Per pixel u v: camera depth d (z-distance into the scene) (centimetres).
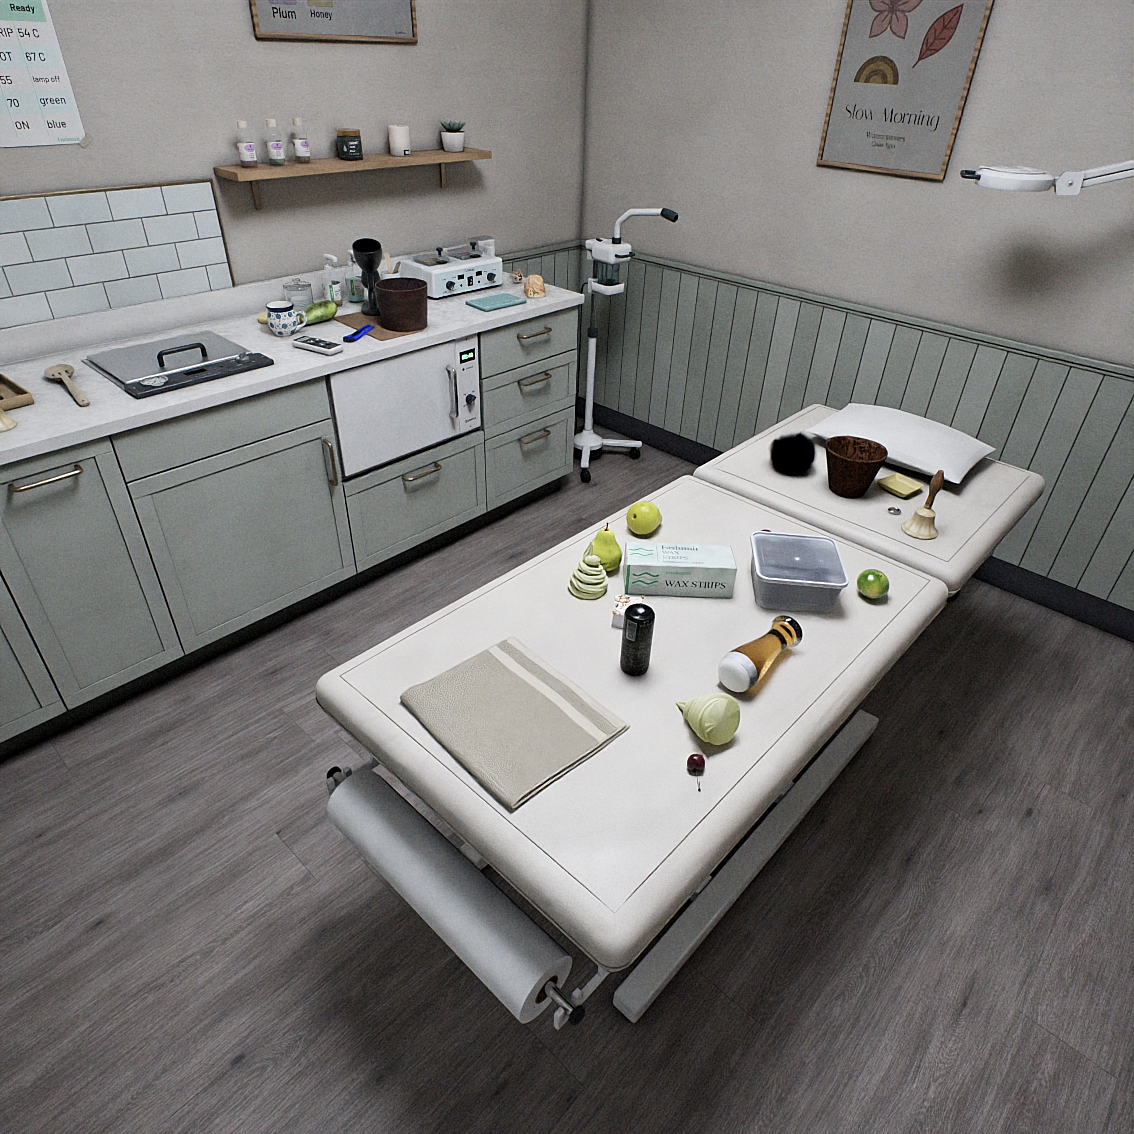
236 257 245.4
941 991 162.4
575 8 301.6
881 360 281.8
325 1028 152.5
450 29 267.0
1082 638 263.0
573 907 100.1
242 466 214.0
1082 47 210.1
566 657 139.0
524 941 112.3
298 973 161.2
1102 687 242.8
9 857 181.3
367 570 274.5
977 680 243.6
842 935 171.9
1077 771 213.8
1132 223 217.8
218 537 217.6
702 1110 142.8
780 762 121.1
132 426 186.3
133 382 199.9
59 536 185.9
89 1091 142.2
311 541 242.3
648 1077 147.1
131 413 186.5
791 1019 156.7
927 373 272.4
